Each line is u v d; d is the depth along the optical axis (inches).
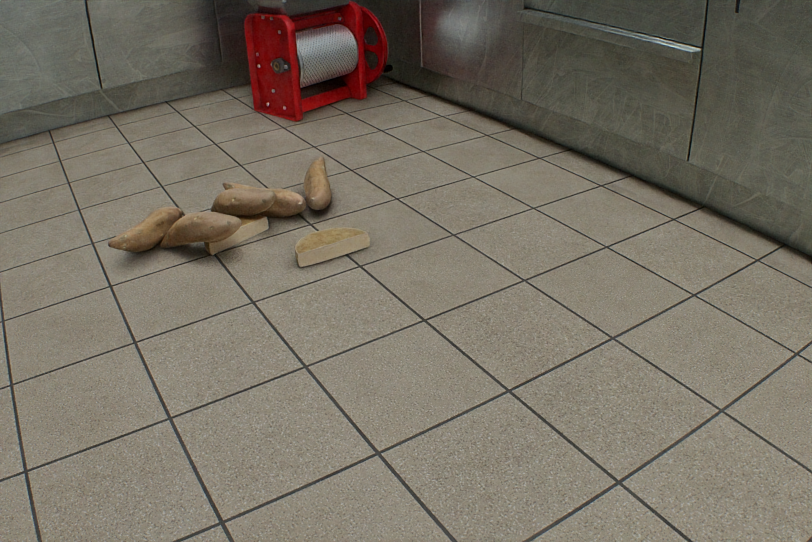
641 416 32.53
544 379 35.46
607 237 48.82
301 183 59.54
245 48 86.79
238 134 72.30
